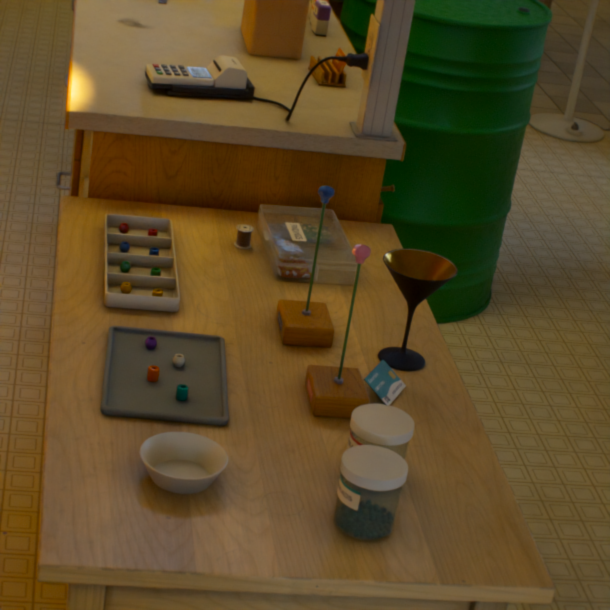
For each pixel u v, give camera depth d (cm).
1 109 533.6
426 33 385.0
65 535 175.5
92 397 206.5
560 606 304.1
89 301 233.9
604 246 497.8
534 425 374.6
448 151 398.1
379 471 181.5
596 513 339.9
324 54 327.9
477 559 184.0
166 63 303.7
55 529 176.3
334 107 293.0
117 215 261.2
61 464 189.6
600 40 774.3
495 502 197.0
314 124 281.2
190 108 279.0
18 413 342.2
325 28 340.9
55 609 278.7
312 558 179.0
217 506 186.3
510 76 394.7
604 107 656.1
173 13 341.3
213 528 181.7
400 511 191.5
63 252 249.4
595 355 418.0
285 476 195.2
